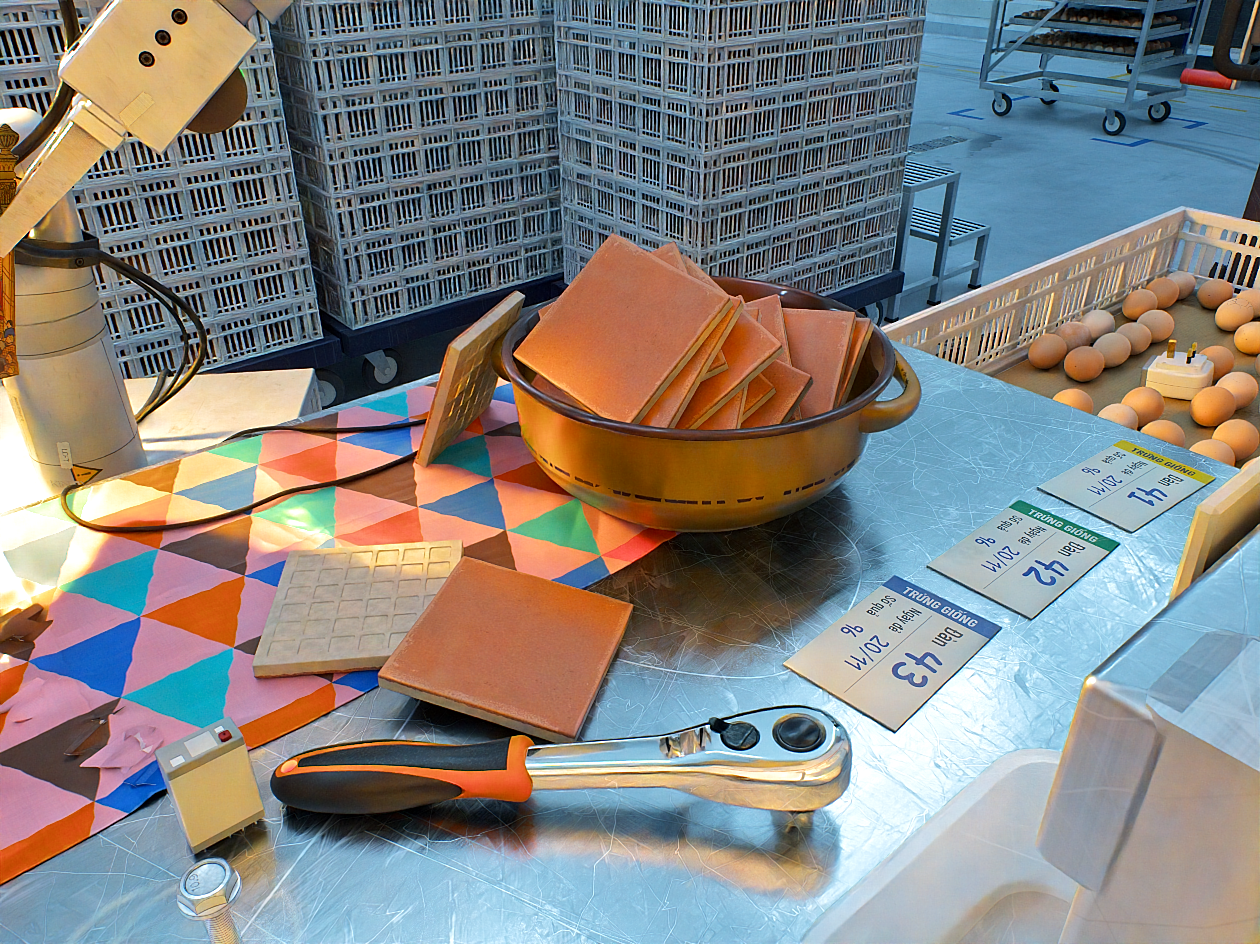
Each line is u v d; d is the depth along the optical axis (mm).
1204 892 105
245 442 703
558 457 583
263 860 404
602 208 2636
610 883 394
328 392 2616
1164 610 117
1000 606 544
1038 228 4043
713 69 2199
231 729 395
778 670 500
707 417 582
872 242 2829
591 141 2564
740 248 2487
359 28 2292
